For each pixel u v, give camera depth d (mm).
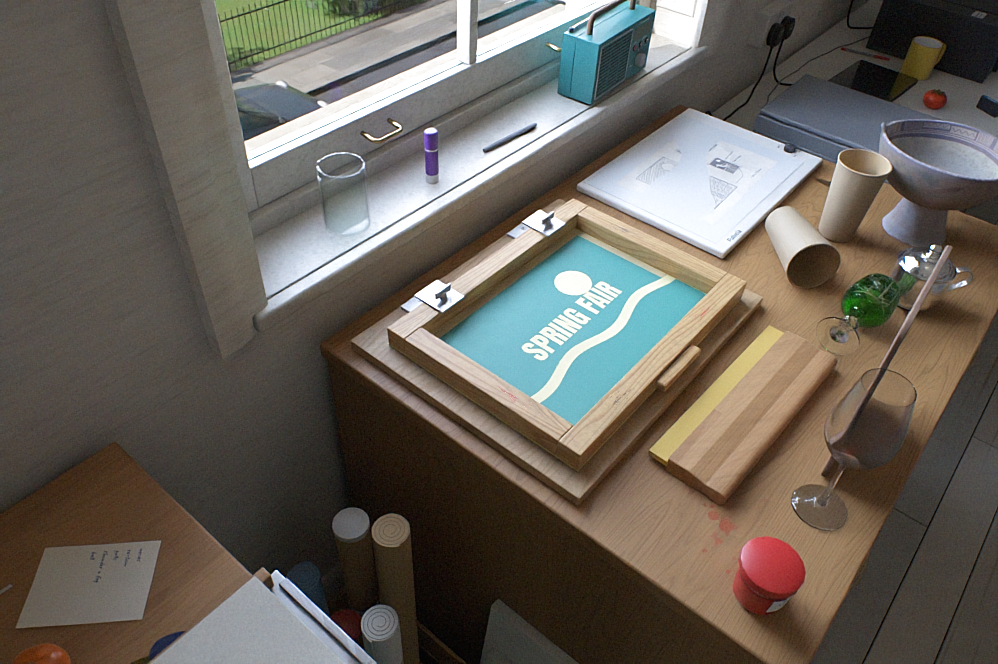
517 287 1225
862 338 1208
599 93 1501
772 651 833
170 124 785
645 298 1220
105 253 826
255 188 1124
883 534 1926
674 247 1269
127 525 842
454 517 1177
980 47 2110
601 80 1483
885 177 1292
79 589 786
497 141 1371
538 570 1084
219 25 956
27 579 791
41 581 790
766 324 1222
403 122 1307
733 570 902
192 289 943
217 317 962
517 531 1064
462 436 1030
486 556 1175
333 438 1347
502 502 1048
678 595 876
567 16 1568
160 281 900
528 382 1076
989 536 1936
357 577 1230
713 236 1363
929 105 2012
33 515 846
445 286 1136
